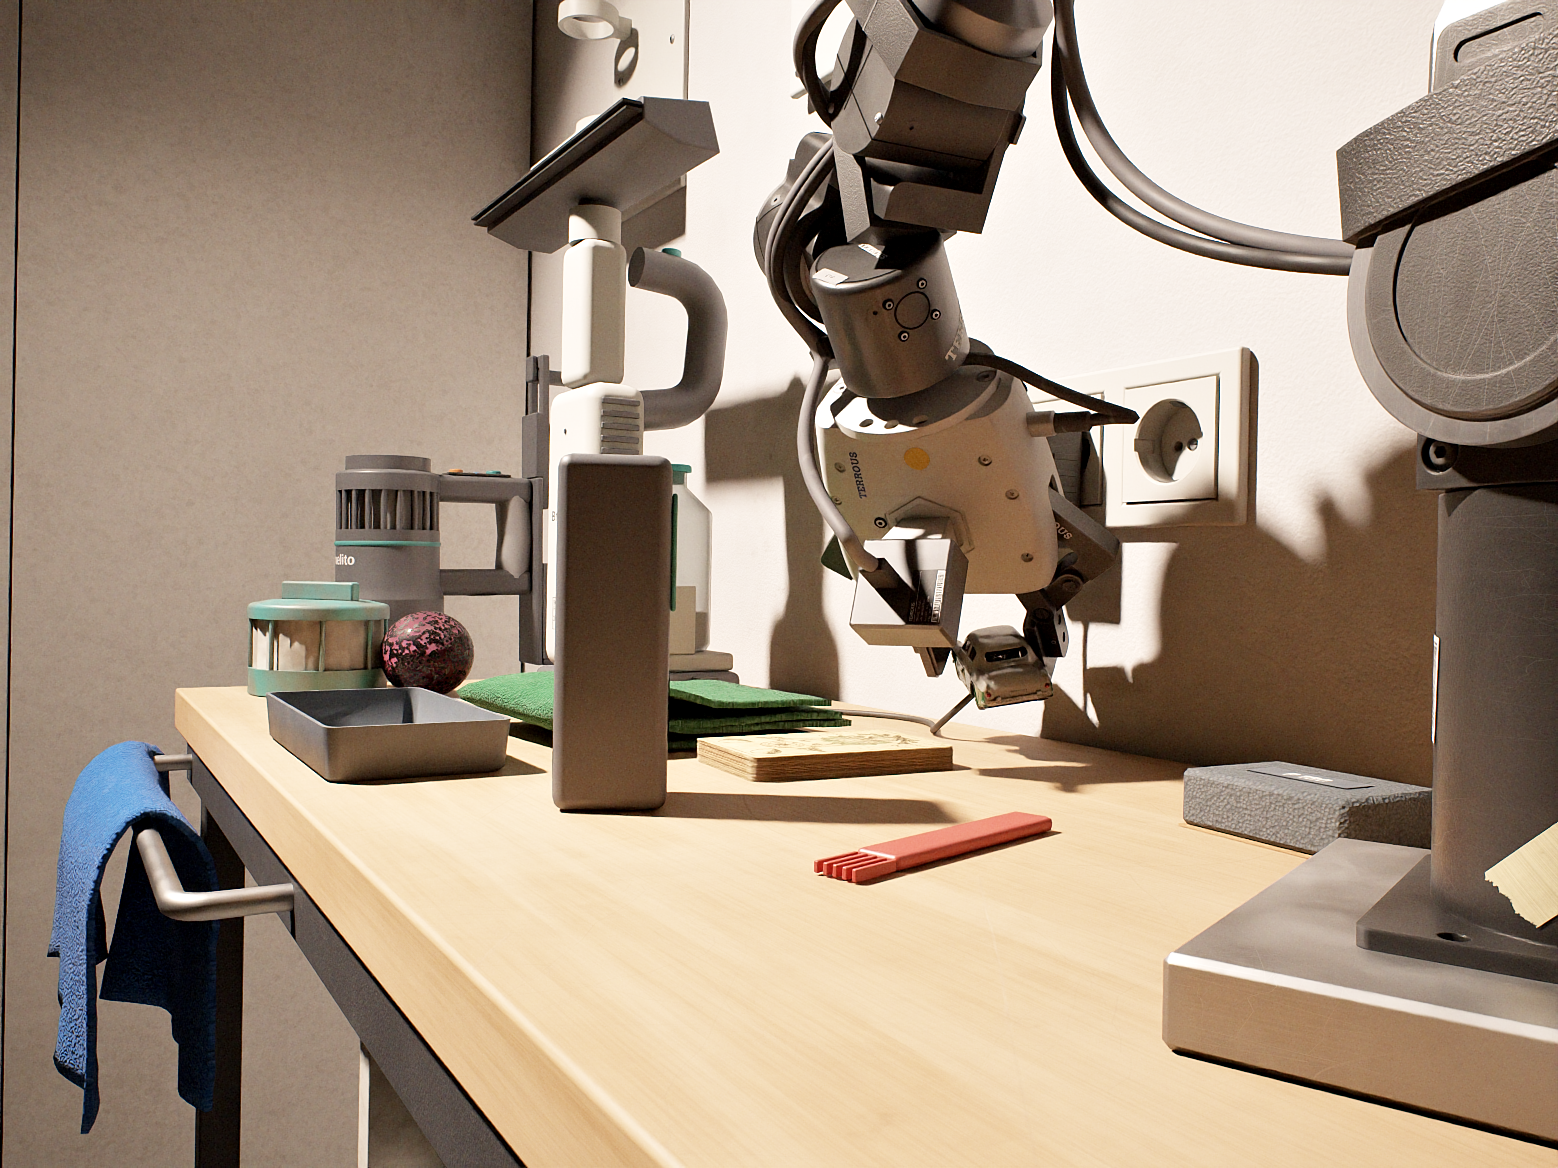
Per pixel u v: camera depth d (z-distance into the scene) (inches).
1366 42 19.88
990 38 16.90
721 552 38.49
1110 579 24.47
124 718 45.83
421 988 11.40
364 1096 18.42
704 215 39.82
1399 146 9.11
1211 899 12.89
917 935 11.40
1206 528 22.47
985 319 27.84
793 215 20.21
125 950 28.34
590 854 14.39
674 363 41.55
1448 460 9.24
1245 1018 8.35
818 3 18.16
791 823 16.40
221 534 47.46
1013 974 10.33
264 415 48.21
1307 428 20.71
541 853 14.39
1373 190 9.33
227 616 47.61
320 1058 49.62
